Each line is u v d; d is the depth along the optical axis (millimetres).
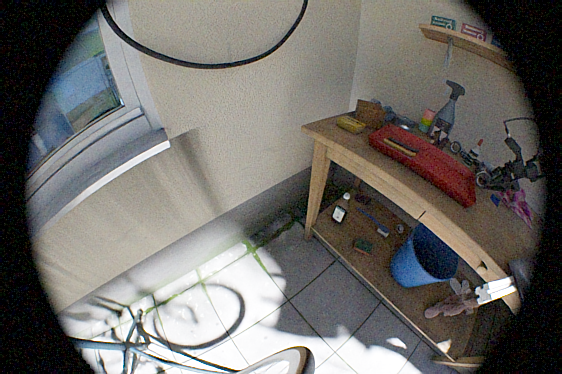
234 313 719
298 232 1089
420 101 548
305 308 743
